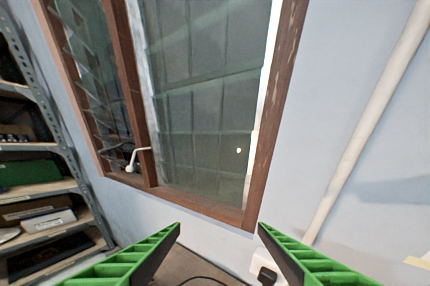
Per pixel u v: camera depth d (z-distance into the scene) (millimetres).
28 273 906
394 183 172
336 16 150
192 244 515
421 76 136
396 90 146
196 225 452
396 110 151
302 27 181
